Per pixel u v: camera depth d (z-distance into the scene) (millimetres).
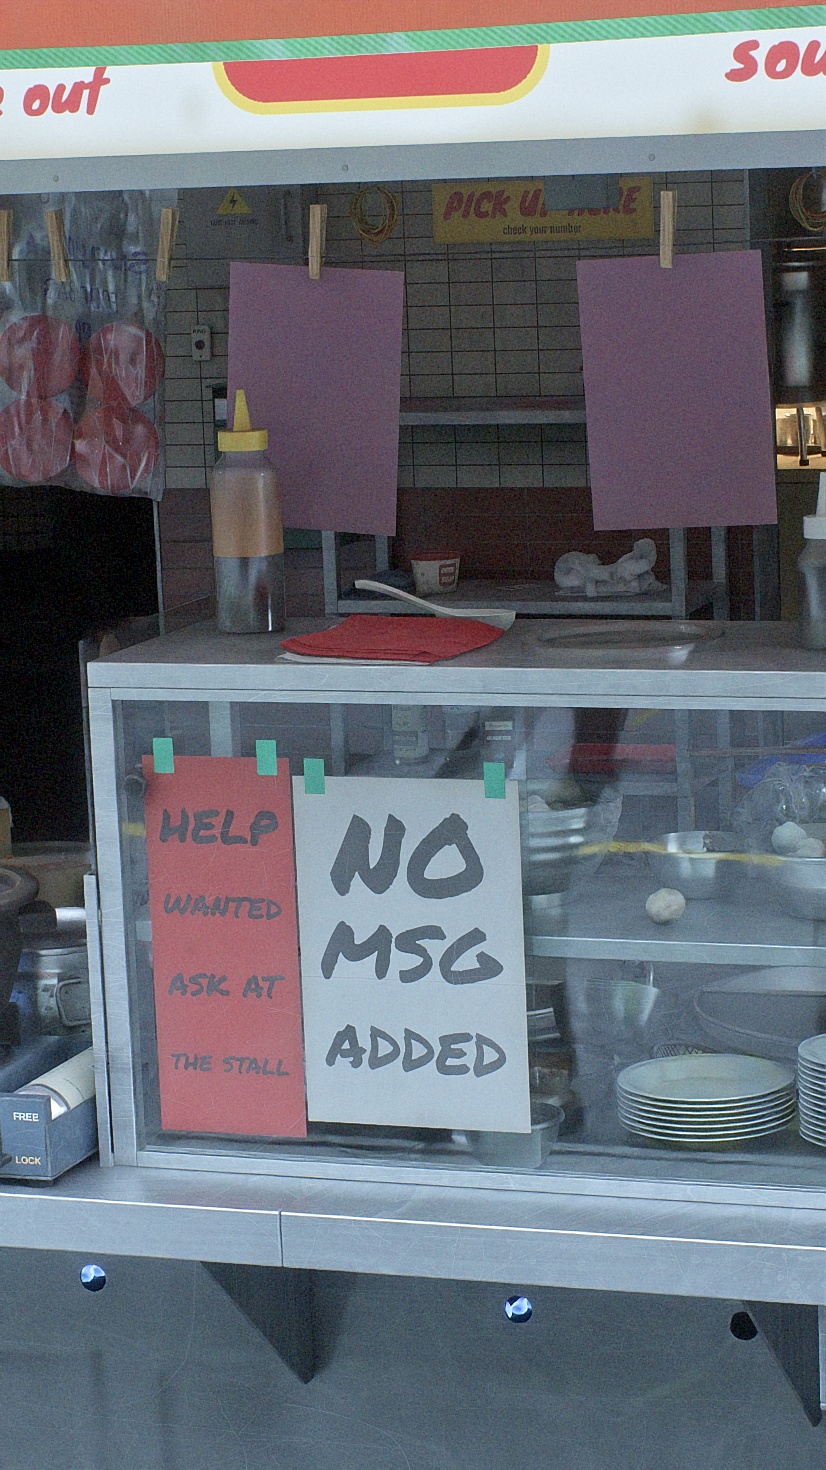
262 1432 3514
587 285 3269
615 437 3284
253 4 2255
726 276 3226
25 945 3664
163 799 3229
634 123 3139
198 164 3275
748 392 3236
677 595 7813
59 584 12226
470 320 8255
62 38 2291
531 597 7995
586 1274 3045
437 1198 3162
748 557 8131
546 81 3159
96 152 3309
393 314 3334
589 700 3079
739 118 3108
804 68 3083
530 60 3161
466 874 3145
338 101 3225
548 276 8178
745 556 8133
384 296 3334
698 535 8161
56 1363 3575
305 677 3161
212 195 8308
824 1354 3013
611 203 3906
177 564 8593
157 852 3239
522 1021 3150
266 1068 3239
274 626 3357
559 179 3908
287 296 3366
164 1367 3535
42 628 10736
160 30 2272
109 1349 3553
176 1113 3276
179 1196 3199
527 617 8326
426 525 8371
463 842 3141
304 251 8263
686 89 3119
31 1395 3591
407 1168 3206
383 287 3333
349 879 3182
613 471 3290
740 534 8128
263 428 3358
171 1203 3166
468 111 3187
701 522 3270
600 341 3274
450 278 8255
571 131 3159
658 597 7910
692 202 8041
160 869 3241
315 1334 3477
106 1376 3559
